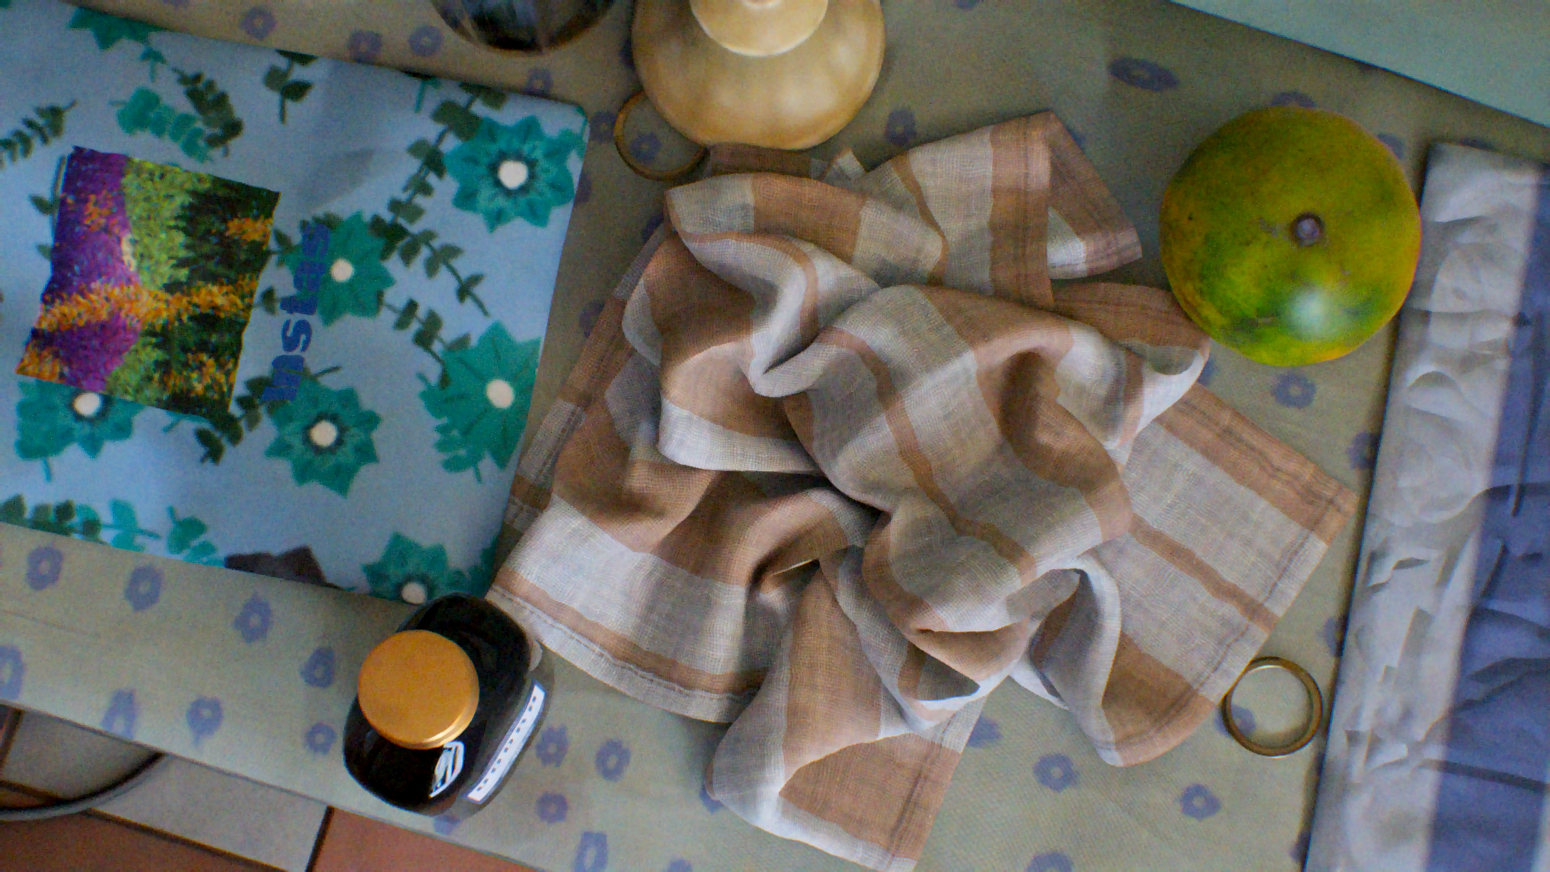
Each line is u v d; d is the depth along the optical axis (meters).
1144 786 0.958
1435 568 0.965
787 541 0.954
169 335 0.981
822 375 0.955
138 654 0.969
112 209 0.979
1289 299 0.923
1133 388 0.958
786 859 0.957
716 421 0.950
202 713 0.967
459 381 0.978
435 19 1.000
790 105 0.973
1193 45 0.999
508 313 0.976
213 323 0.981
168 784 1.836
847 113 0.986
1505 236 0.981
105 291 0.982
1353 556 0.969
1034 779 0.959
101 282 0.982
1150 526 0.970
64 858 1.829
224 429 0.975
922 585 0.929
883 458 0.944
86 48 0.988
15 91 0.982
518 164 0.983
